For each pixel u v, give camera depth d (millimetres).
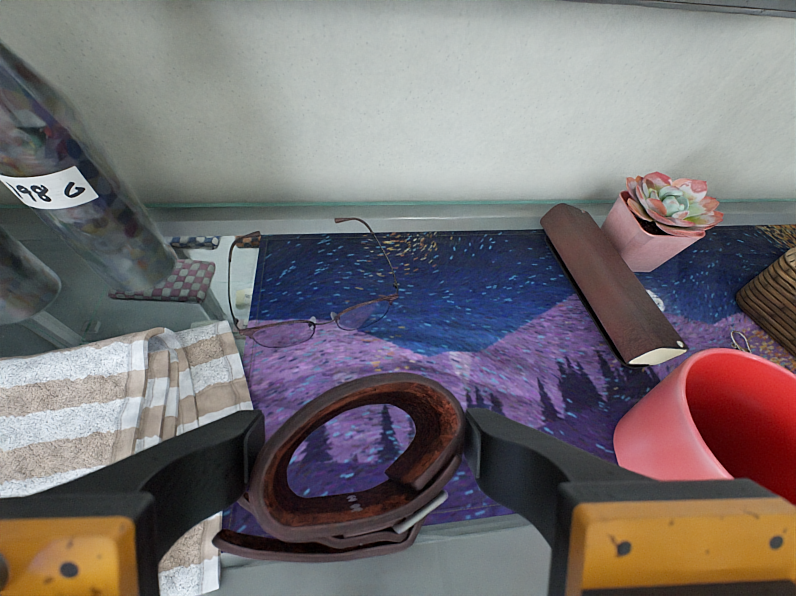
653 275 398
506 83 336
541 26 299
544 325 345
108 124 326
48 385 241
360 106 338
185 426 247
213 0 262
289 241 381
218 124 338
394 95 333
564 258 362
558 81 339
